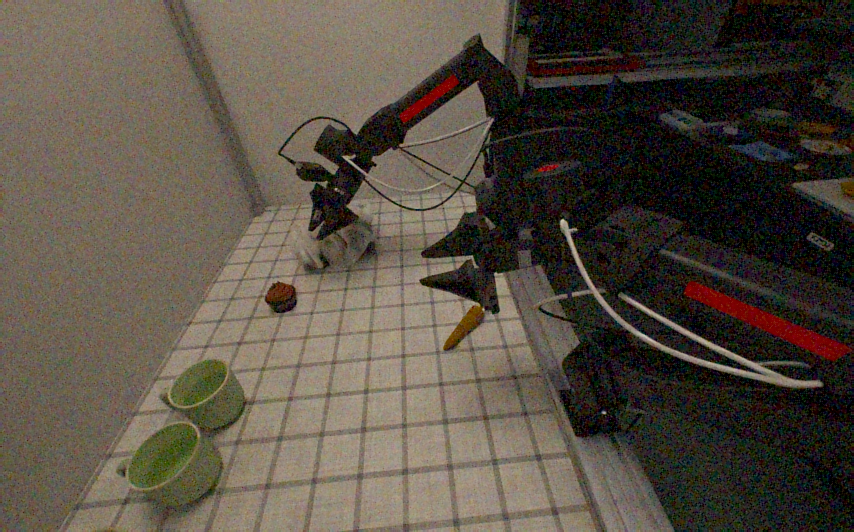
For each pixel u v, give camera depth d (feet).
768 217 4.085
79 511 1.572
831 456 0.880
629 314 6.020
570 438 1.633
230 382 1.759
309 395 1.973
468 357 2.129
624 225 1.080
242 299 2.606
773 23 15.453
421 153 3.471
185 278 2.473
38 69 1.596
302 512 1.535
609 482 1.465
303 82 2.973
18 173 1.480
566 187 1.183
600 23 10.621
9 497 1.357
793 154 4.272
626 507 1.395
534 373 2.026
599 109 6.529
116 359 1.872
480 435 1.764
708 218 4.919
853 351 0.751
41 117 1.591
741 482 4.002
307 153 3.375
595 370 1.390
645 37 9.093
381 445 1.745
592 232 1.124
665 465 4.169
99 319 1.794
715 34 7.521
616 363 1.024
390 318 2.401
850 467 0.847
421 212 3.482
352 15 2.701
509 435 1.758
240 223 3.307
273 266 2.900
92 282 1.772
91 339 1.742
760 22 15.379
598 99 6.843
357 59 2.896
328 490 1.598
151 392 2.027
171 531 1.500
